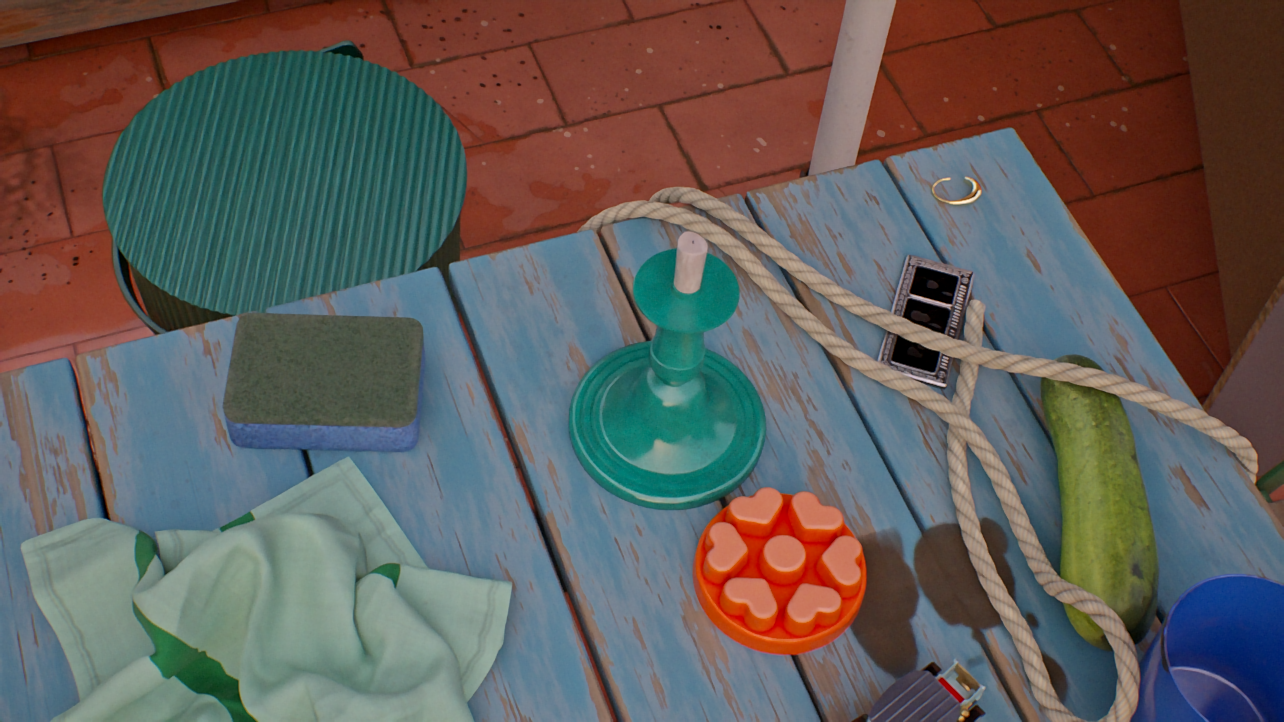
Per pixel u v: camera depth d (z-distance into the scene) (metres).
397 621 0.752
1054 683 0.785
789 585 0.794
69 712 0.727
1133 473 0.814
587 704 0.766
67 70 1.980
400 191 1.454
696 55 2.055
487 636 0.773
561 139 1.958
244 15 2.052
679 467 0.833
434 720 0.732
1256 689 0.775
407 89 1.530
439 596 0.783
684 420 0.824
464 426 0.853
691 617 0.796
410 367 0.835
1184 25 1.909
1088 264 0.942
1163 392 0.891
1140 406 0.885
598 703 0.767
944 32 2.104
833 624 0.783
